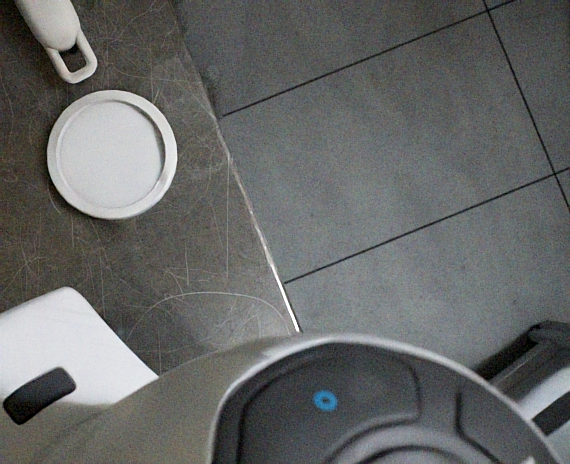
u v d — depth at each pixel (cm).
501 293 143.6
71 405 25.5
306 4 144.7
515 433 14.3
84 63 53.3
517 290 143.6
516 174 144.3
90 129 52.7
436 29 144.9
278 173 143.7
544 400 128.1
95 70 53.3
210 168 53.2
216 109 78.1
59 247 52.9
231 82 144.0
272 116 144.0
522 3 145.3
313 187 143.7
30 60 53.2
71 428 24.8
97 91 53.2
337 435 13.1
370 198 143.8
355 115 144.2
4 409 25.0
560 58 145.0
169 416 14.4
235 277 53.0
